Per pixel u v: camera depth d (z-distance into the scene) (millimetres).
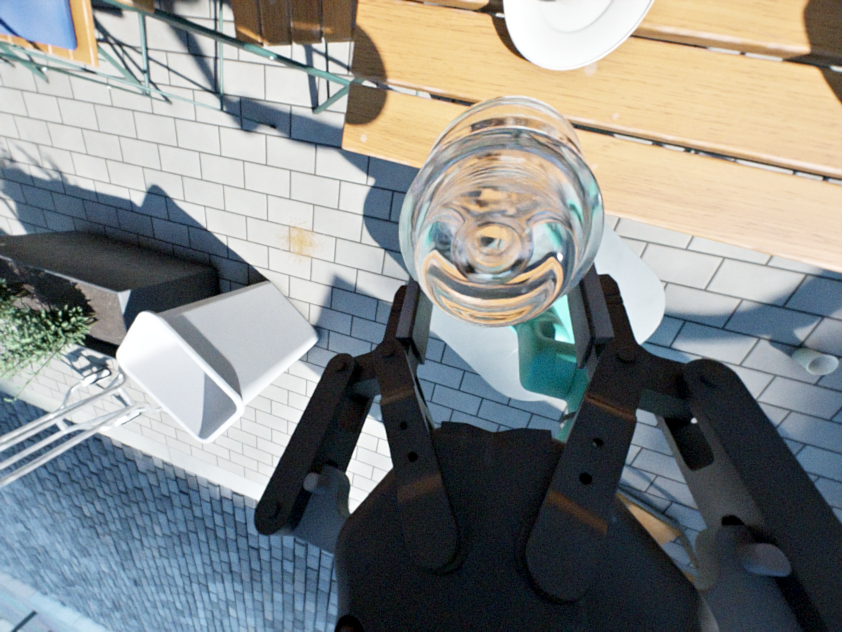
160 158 1220
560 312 728
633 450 1137
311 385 1452
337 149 1026
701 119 249
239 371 935
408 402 92
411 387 98
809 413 939
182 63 1059
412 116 303
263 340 1074
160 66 1084
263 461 1771
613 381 85
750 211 261
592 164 278
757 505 63
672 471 1127
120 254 1272
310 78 969
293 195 1127
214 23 985
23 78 1254
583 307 104
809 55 223
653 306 680
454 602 67
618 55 248
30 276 1148
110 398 1961
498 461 81
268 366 1025
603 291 109
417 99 296
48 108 1275
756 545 61
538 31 249
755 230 265
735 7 222
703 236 277
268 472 1798
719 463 72
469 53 273
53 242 1263
